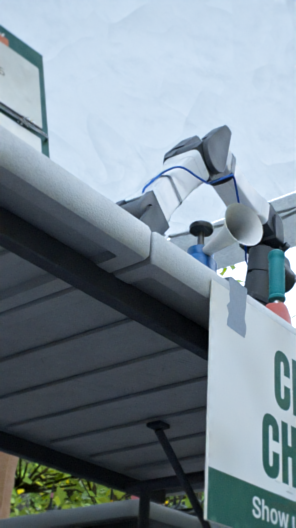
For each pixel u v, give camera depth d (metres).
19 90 1.109
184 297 1.066
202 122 3.201
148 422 1.519
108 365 1.312
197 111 3.179
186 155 1.363
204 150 1.386
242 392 1.059
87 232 0.934
